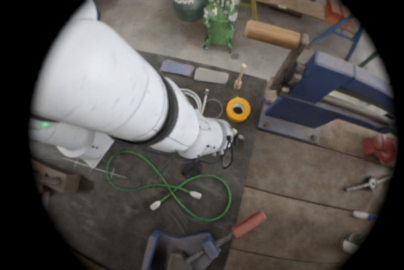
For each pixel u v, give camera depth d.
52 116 0.090
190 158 0.315
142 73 0.120
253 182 0.441
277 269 0.390
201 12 1.572
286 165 0.453
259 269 0.390
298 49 0.215
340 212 0.423
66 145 0.340
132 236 0.402
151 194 0.428
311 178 0.445
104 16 1.673
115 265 0.382
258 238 0.409
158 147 0.192
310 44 1.527
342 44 1.625
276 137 0.470
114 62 0.094
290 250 0.401
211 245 0.361
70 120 0.096
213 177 0.437
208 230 0.410
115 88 0.100
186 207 0.422
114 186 0.425
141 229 0.407
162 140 0.166
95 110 0.098
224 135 0.335
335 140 0.471
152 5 1.701
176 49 1.557
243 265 0.393
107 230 0.403
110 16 1.670
